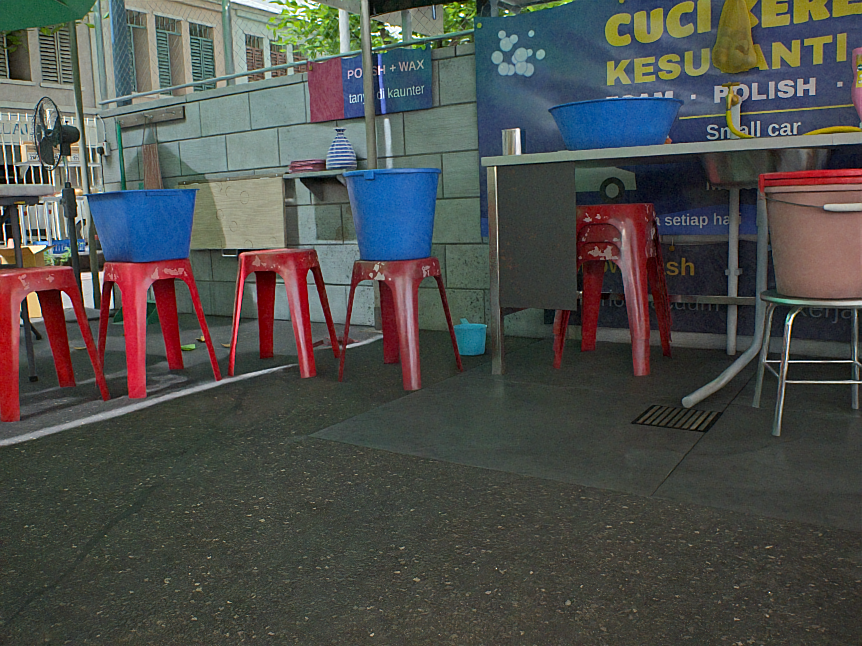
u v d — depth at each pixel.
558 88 3.055
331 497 1.569
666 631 1.025
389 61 3.479
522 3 9.601
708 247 2.825
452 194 3.424
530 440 1.883
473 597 1.142
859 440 1.762
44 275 2.326
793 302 1.766
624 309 3.043
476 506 1.490
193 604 1.150
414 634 1.047
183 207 2.568
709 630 1.021
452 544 1.326
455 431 1.984
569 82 3.024
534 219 2.453
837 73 2.499
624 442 1.835
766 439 1.805
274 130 3.955
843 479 1.528
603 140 2.338
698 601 1.097
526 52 3.105
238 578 1.228
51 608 1.146
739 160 2.156
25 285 2.284
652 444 1.810
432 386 2.488
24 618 1.117
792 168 2.115
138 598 1.173
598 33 2.922
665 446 1.791
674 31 2.768
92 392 2.599
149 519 1.484
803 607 1.063
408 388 2.463
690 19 2.728
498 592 1.153
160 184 4.447
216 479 1.699
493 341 2.608
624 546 1.288
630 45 2.862
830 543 1.255
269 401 2.386
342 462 1.785
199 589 1.197
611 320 3.078
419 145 3.481
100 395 2.551
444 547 1.316
